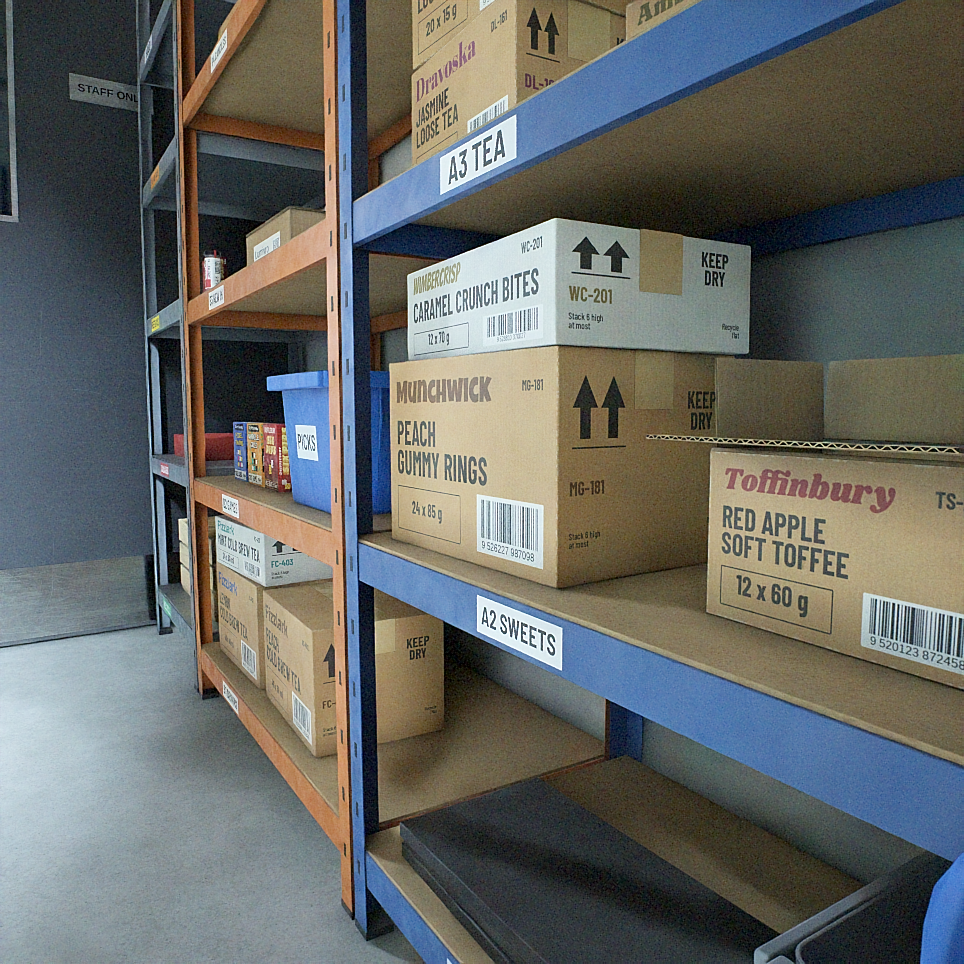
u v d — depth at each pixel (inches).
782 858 35.32
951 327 29.66
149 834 45.94
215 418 93.08
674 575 27.14
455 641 65.35
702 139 24.55
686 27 16.97
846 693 15.78
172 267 88.82
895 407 21.93
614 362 25.78
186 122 62.96
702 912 28.33
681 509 28.16
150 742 58.89
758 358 37.58
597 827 34.34
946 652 16.02
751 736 16.51
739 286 27.95
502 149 23.40
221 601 65.64
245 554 59.43
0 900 39.27
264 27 50.00
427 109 32.23
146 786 51.91
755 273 37.44
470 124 29.14
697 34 16.71
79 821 47.27
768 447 22.69
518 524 26.69
